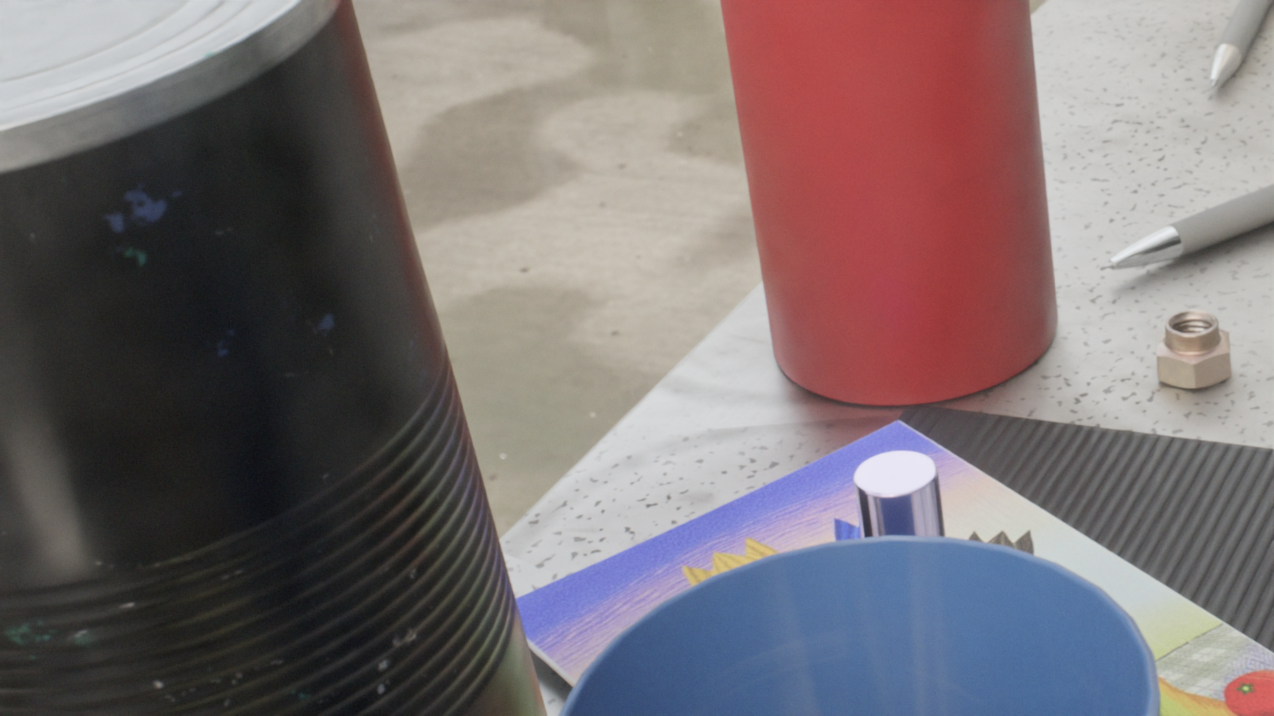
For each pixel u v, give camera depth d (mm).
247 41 347
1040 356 658
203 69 342
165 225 344
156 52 349
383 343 382
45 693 368
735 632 358
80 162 334
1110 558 560
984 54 607
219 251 351
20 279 337
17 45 359
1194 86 812
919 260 620
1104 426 623
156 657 368
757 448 626
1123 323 671
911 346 630
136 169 339
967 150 613
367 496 382
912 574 361
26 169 331
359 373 377
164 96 339
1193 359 633
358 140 375
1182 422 622
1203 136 776
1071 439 611
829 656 365
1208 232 701
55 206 335
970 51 603
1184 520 575
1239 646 527
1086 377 646
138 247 343
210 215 348
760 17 599
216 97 345
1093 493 588
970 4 599
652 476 618
